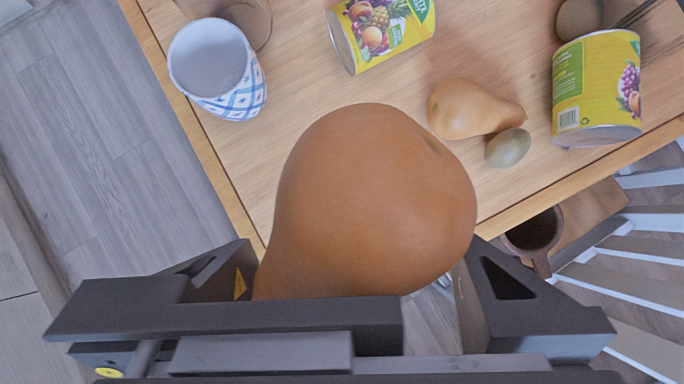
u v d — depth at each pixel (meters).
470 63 0.399
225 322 0.073
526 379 0.057
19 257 1.011
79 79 1.204
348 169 0.082
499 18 0.401
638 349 0.404
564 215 0.673
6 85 1.213
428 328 1.113
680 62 0.390
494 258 0.107
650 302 0.457
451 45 0.401
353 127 0.087
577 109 0.331
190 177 1.170
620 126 0.313
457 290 0.120
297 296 0.109
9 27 1.225
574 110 0.334
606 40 0.323
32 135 1.199
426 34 0.359
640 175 0.870
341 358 0.066
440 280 0.905
